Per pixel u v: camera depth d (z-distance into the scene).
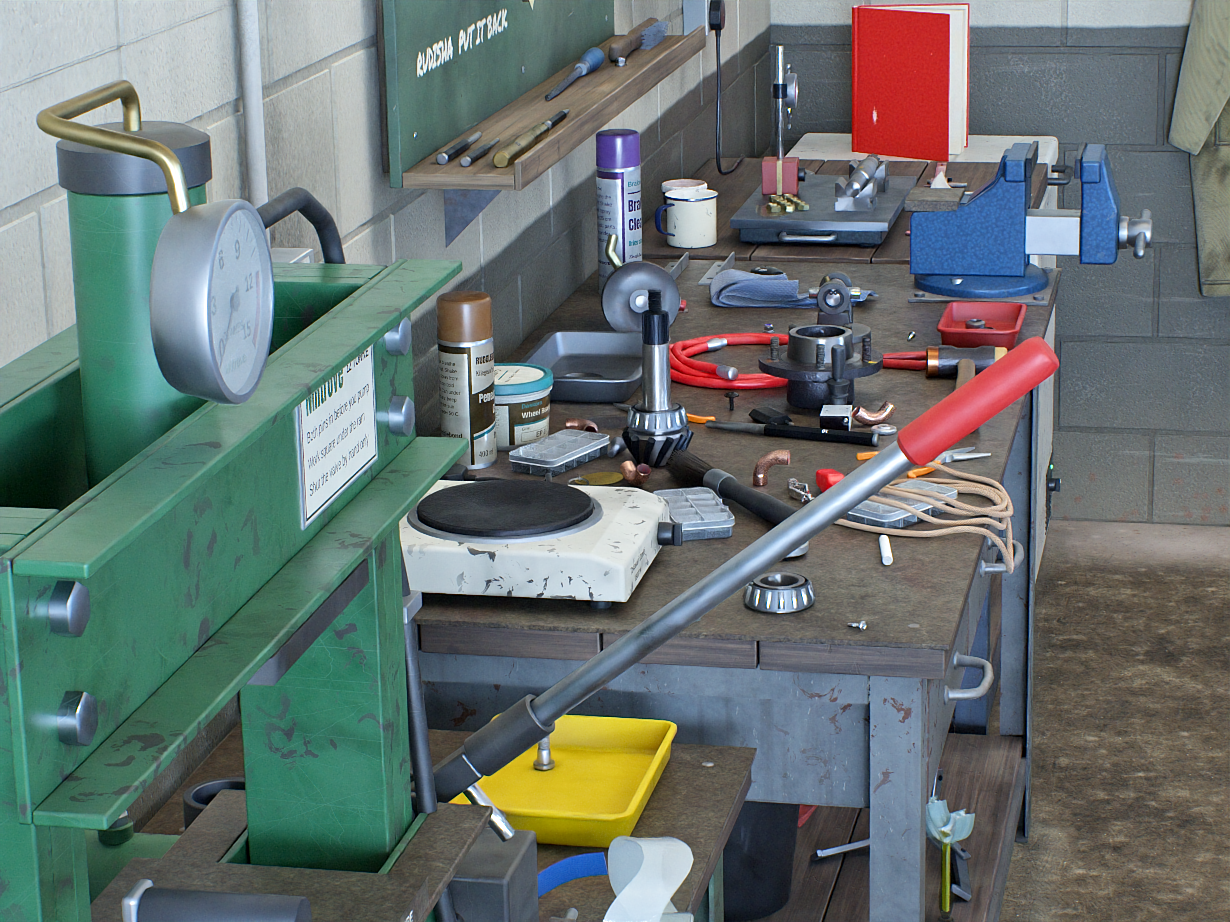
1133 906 4.340
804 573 3.010
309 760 1.966
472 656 2.934
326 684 1.948
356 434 1.831
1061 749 4.950
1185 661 5.355
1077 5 5.914
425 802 2.033
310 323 1.880
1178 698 5.173
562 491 3.054
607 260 4.270
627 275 3.992
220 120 2.809
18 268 2.346
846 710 2.914
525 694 2.982
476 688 2.991
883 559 3.027
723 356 3.916
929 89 5.622
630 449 3.417
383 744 1.952
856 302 4.212
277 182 2.976
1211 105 5.812
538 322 4.117
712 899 2.781
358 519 1.787
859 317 4.120
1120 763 4.884
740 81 5.712
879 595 2.936
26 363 1.678
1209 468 6.116
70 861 1.423
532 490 3.060
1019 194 4.187
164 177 1.574
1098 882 4.425
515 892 2.078
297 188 1.882
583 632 2.870
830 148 5.812
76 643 1.398
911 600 2.919
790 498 3.270
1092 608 5.654
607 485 3.336
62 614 1.363
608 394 3.685
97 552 1.326
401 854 1.967
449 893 2.050
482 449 3.410
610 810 2.663
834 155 5.734
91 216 1.583
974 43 5.978
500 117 3.642
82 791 1.373
